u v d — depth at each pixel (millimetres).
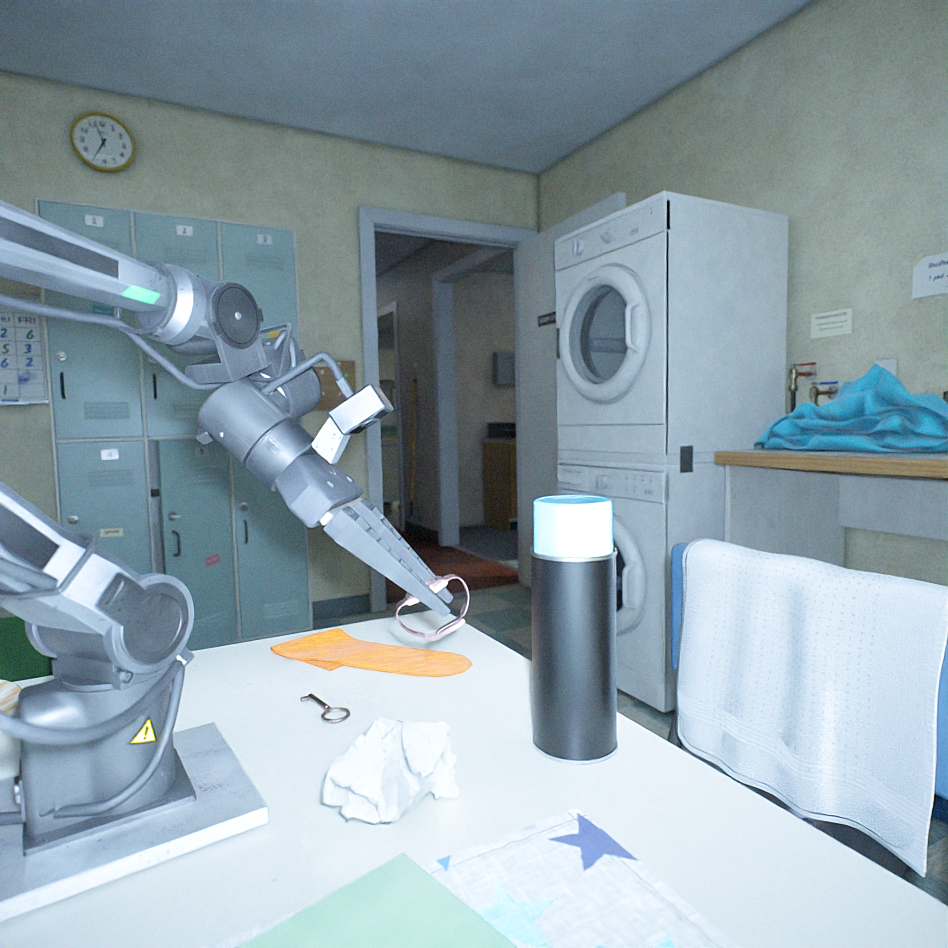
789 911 336
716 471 2196
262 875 371
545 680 490
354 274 3271
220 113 2932
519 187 3695
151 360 2464
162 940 325
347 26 2311
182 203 2882
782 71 2342
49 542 362
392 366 9755
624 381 2175
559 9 2240
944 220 1908
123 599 387
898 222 2021
